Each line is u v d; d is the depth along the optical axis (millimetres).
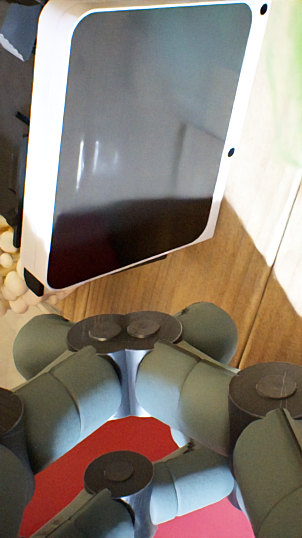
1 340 655
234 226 431
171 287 486
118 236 380
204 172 404
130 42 321
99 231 368
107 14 305
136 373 150
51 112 319
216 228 442
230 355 163
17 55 325
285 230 405
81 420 141
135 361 149
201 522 331
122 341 151
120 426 408
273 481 114
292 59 372
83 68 311
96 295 551
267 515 112
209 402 137
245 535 346
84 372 143
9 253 521
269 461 118
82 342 151
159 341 150
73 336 154
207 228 432
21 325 621
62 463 366
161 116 358
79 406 140
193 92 366
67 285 371
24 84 348
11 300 497
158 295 498
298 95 375
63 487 329
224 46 365
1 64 358
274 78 384
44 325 159
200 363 143
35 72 320
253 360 447
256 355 444
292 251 404
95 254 375
